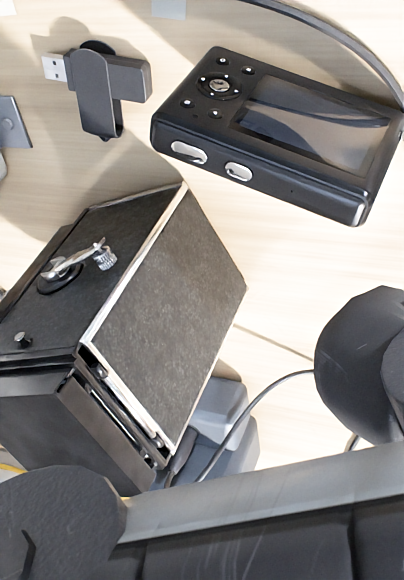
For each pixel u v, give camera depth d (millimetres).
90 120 344
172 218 343
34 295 338
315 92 287
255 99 278
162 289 328
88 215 387
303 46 290
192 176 360
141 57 322
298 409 465
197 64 291
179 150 268
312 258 369
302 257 371
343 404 110
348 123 276
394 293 116
